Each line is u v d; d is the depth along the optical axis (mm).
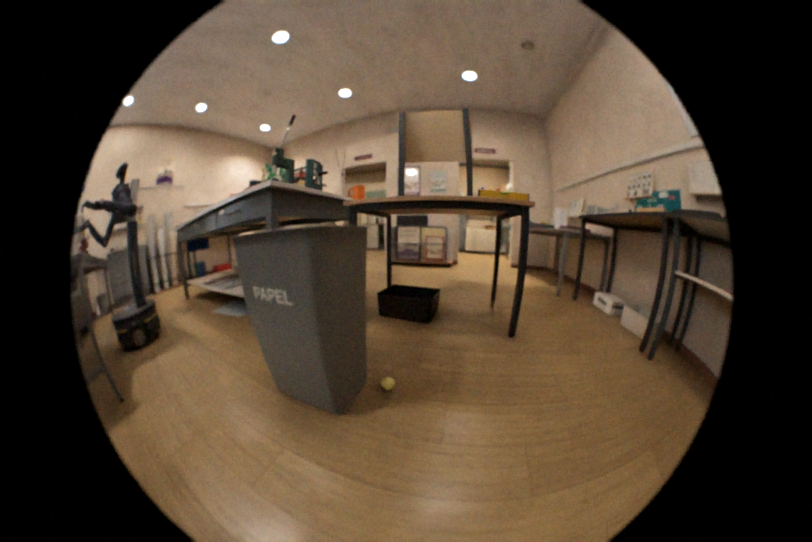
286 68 1492
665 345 516
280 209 942
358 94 2611
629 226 1078
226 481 212
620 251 1304
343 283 543
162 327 868
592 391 531
